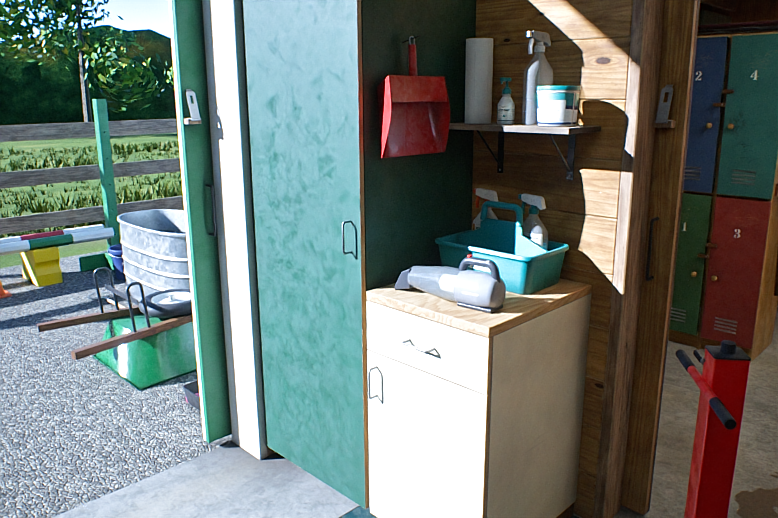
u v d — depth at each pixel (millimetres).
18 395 3306
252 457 2735
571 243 2164
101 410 3149
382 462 2171
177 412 3130
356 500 2316
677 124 1999
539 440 2050
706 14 4579
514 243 2137
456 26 2214
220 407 2802
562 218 2173
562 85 2089
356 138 1990
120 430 2958
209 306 2683
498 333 1781
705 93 3560
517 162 2262
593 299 2141
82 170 5996
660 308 2140
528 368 1927
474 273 1889
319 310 2278
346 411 2266
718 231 3637
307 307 2327
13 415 3095
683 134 1992
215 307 2704
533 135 2197
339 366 2250
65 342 4035
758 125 3397
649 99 1971
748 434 2877
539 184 2214
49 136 5743
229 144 2458
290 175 2264
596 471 2245
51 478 2576
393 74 2040
